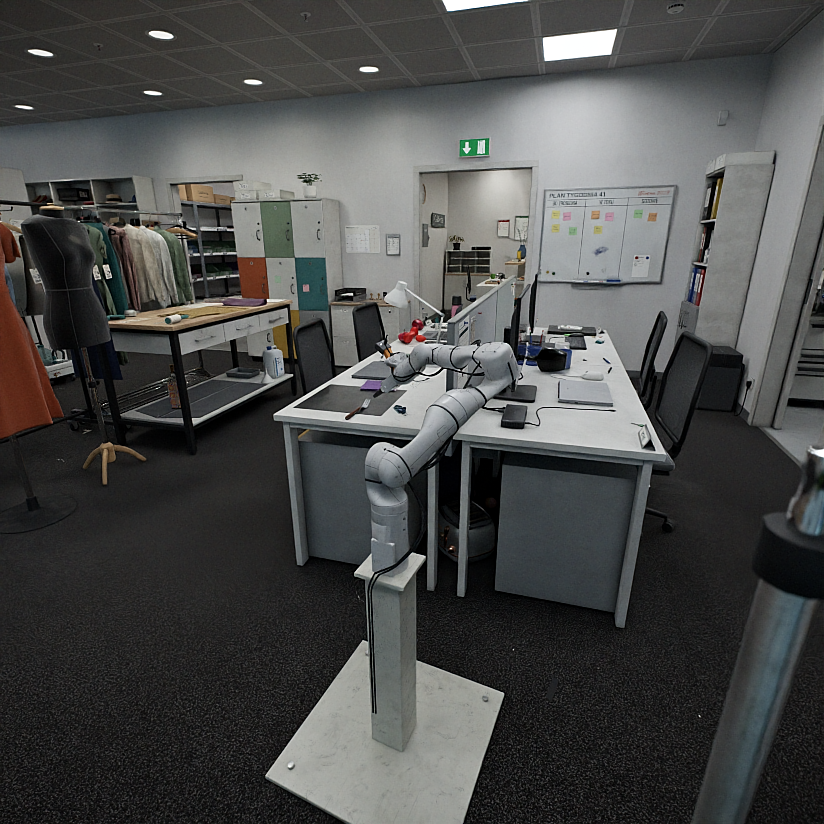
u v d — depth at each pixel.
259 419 4.047
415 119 5.008
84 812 1.261
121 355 3.742
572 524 1.825
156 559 2.267
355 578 2.130
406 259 5.494
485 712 1.507
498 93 4.725
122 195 6.259
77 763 1.380
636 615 1.909
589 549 1.838
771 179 3.859
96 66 4.276
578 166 4.730
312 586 2.082
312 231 5.229
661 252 4.750
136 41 3.753
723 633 1.819
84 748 1.421
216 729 1.474
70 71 4.395
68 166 6.363
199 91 5.003
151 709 1.538
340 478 2.061
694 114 4.348
